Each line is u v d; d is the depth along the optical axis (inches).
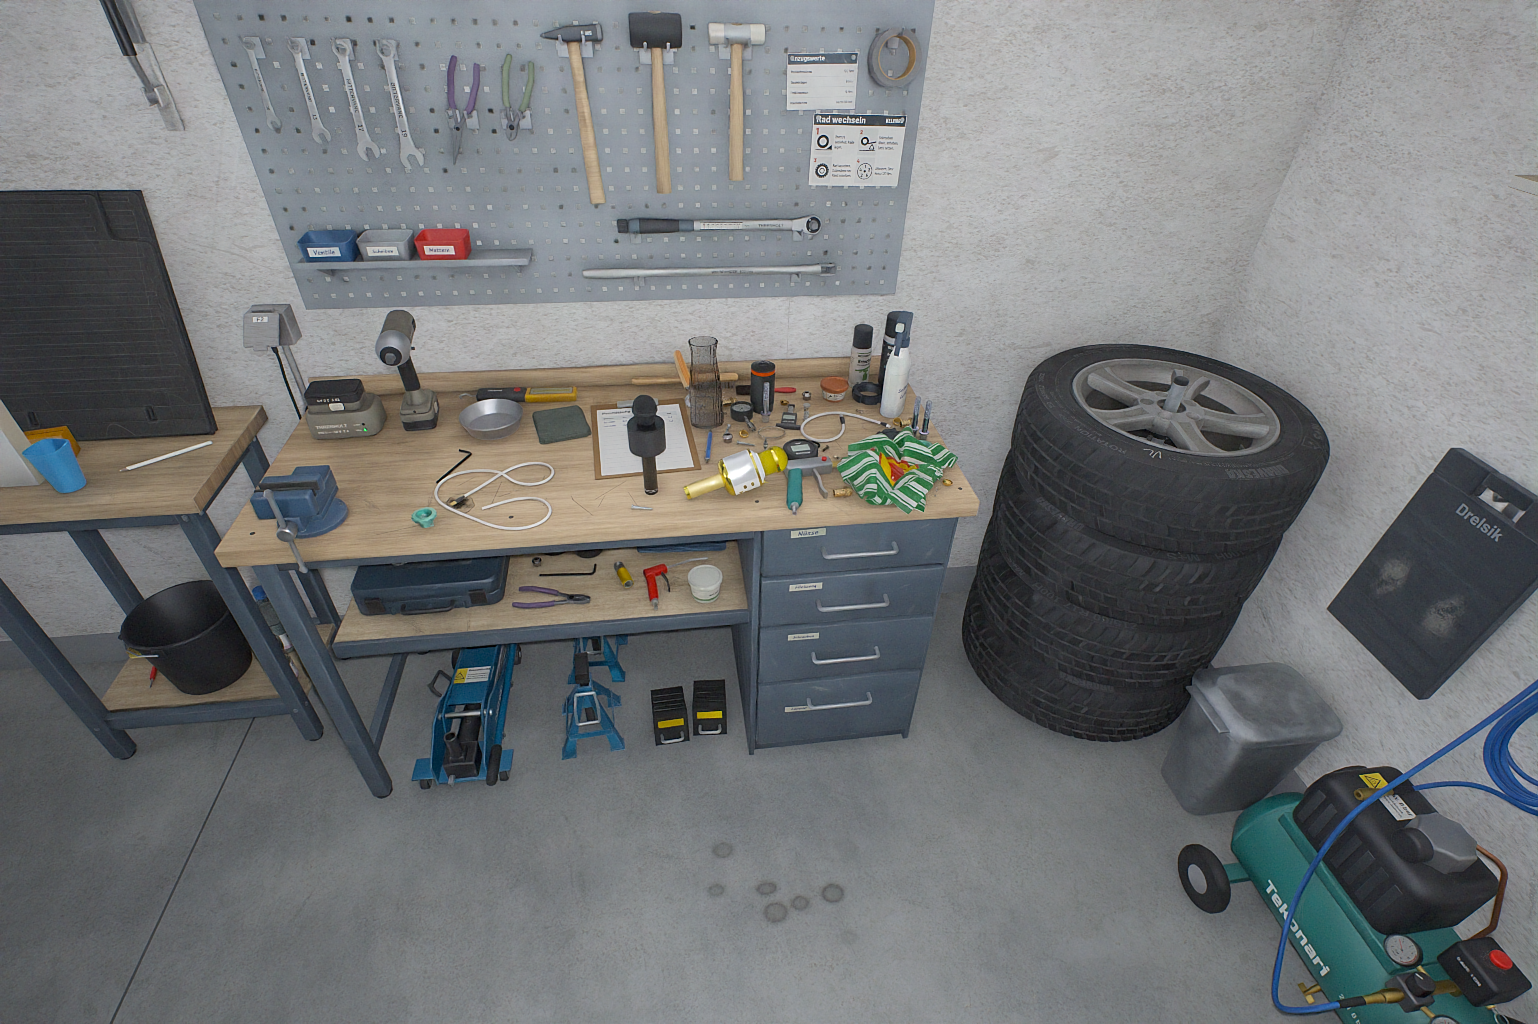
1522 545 54.27
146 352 65.44
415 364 73.69
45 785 78.06
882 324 78.34
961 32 62.95
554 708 87.62
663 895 71.26
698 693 88.19
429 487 62.50
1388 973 56.34
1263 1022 64.47
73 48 55.24
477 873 72.33
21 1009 62.34
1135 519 65.76
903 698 79.87
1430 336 61.83
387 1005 63.41
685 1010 63.81
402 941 67.37
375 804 77.56
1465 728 61.15
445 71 58.94
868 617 71.26
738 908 70.54
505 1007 63.56
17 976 64.23
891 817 78.23
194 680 78.11
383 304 69.19
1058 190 72.36
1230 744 71.25
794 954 67.54
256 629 72.30
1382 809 58.17
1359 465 68.94
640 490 63.10
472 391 75.19
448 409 72.34
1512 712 53.51
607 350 75.69
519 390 73.50
